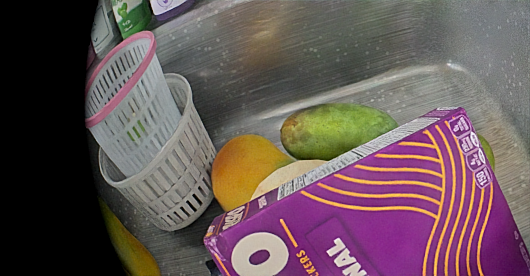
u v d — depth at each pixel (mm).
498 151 435
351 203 223
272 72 448
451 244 247
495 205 263
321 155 390
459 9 479
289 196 207
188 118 307
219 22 375
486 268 258
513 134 444
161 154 257
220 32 382
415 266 237
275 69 447
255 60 427
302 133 386
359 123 409
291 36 432
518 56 408
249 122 462
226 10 371
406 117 479
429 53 532
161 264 293
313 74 477
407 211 237
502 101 468
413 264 237
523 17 378
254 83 444
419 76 534
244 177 306
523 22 380
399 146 241
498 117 468
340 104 419
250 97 452
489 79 492
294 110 482
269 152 333
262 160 320
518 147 433
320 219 215
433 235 243
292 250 204
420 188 242
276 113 474
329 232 217
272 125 466
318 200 215
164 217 288
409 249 236
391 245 232
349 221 222
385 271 230
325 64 477
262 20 402
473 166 258
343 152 400
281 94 472
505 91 459
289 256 202
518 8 382
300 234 208
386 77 522
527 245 347
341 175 223
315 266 210
